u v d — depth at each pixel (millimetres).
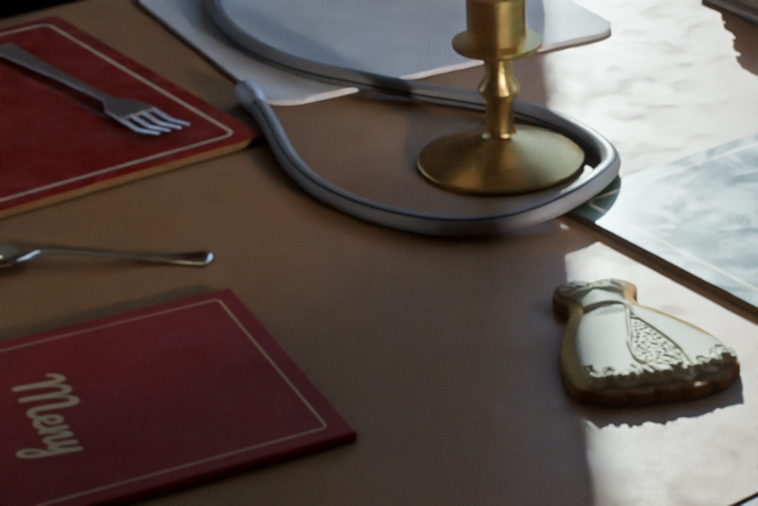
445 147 1156
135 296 1019
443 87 1232
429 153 1157
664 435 896
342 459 882
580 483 863
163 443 885
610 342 954
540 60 1301
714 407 917
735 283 1013
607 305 985
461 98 1226
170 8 1385
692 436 895
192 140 1179
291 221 1094
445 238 1074
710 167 1138
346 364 956
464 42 1127
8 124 1203
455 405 921
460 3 1388
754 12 1358
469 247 1064
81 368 944
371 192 1126
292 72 1272
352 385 938
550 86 1261
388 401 925
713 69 1284
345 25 1352
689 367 929
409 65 1287
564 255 1054
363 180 1140
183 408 911
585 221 1083
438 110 1229
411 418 912
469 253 1058
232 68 1285
